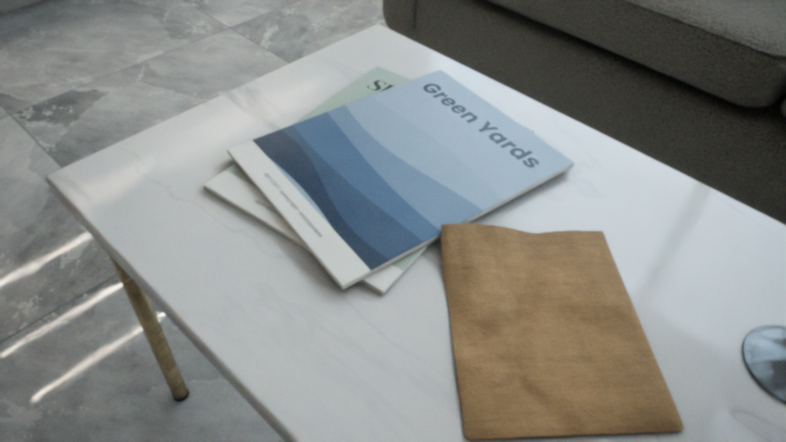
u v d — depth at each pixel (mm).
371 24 1695
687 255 524
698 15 864
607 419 407
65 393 863
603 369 436
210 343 444
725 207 571
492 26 1129
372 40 776
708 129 935
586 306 477
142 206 545
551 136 642
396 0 1241
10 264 1030
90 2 1740
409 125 626
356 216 528
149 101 1391
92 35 1602
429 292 486
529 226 543
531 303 477
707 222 555
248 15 1710
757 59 814
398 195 549
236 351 440
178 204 548
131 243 512
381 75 705
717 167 956
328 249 499
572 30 988
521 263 509
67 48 1551
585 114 1082
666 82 966
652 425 405
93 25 1642
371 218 527
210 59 1532
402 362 439
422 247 512
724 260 522
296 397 416
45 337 929
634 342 455
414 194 551
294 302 474
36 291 991
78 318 956
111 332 940
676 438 403
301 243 512
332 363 436
